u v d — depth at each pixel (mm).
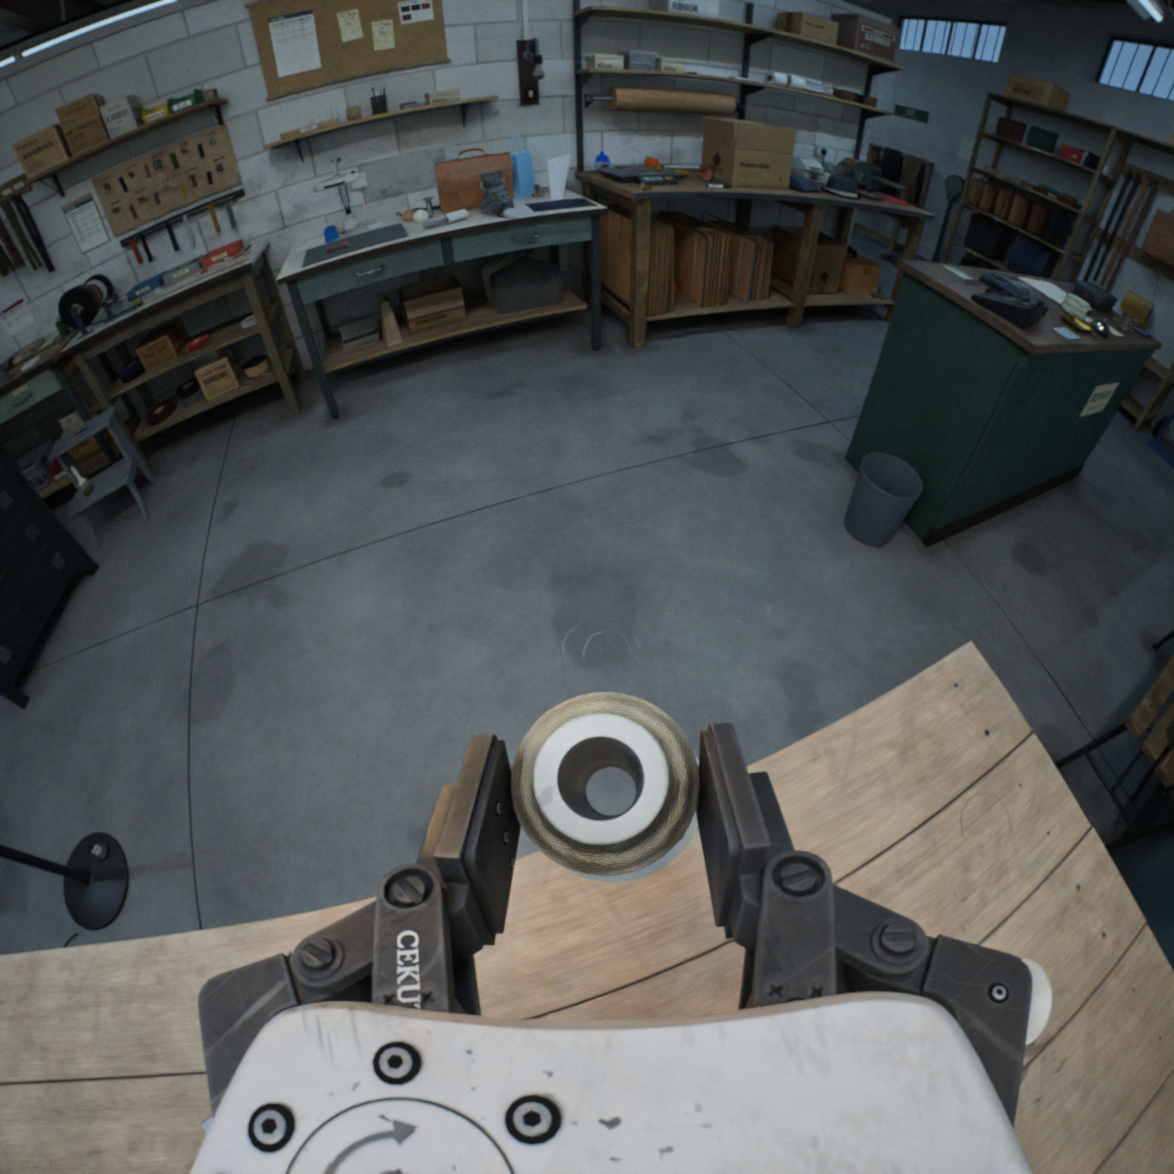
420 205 2295
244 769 1305
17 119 970
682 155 2518
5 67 805
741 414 2309
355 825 1232
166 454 2336
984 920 365
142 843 1114
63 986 289
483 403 2382
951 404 1479
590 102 2036
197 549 1862
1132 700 1331
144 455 2359
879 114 2342
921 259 4124
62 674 1458
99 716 1363
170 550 1865
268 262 2123
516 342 2768
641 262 2305
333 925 75
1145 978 279
